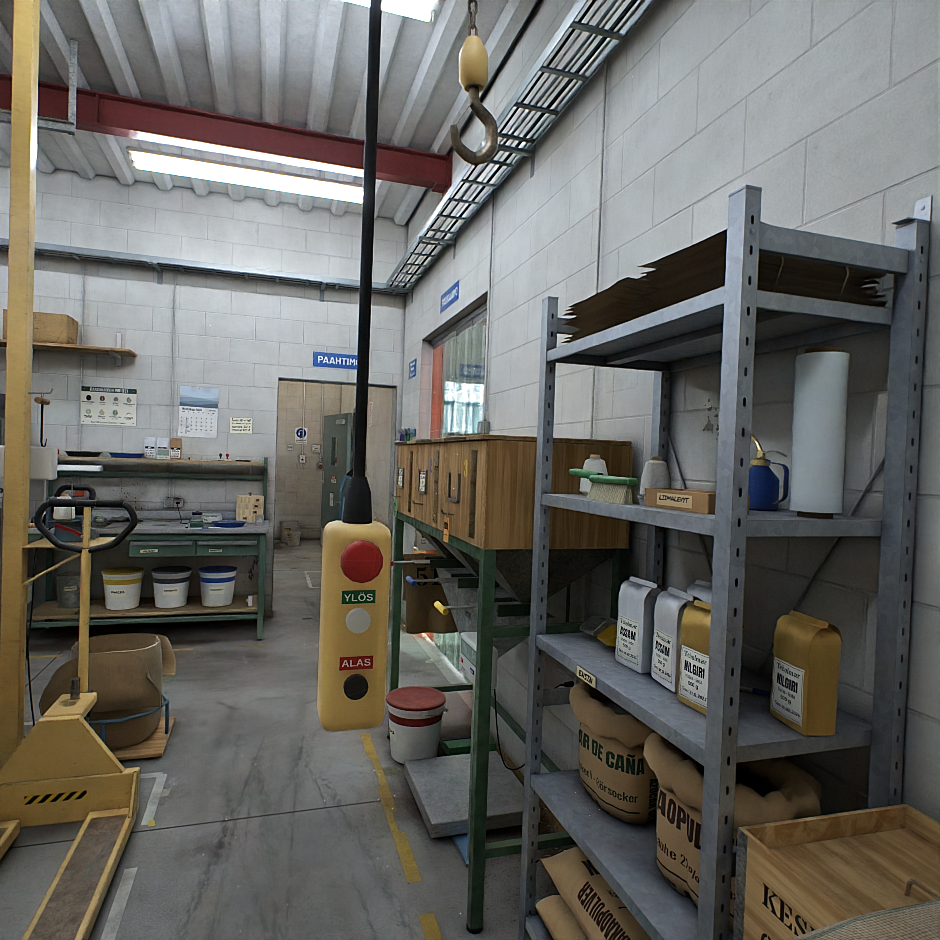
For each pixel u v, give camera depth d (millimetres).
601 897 1504
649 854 1426
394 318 5686
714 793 1051
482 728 1884
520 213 3082
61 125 3314
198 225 5183
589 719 1583
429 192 4934
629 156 2140
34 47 2529
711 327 1366
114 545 2572
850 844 1068
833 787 1311
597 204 2344
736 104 1646
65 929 1744
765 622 1501
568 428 2521
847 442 1302
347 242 5543
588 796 1666
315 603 6032
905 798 1164
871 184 1266
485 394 3448
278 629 5096
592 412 2299
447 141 4154
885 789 1158
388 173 4231
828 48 1374
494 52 3233
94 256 4843
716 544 1063
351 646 560
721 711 1040
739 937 1031
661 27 1981
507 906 2015
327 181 4322
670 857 1300
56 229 4885
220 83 3590
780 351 1480
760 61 1568
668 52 1941
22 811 2254
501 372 3274
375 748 3075
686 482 1799
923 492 1148
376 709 570
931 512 1133
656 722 1214
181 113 3894
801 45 1446
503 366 3248
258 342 5348
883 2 1252
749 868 1015
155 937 1836
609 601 2184
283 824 2418
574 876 1601
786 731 1168
